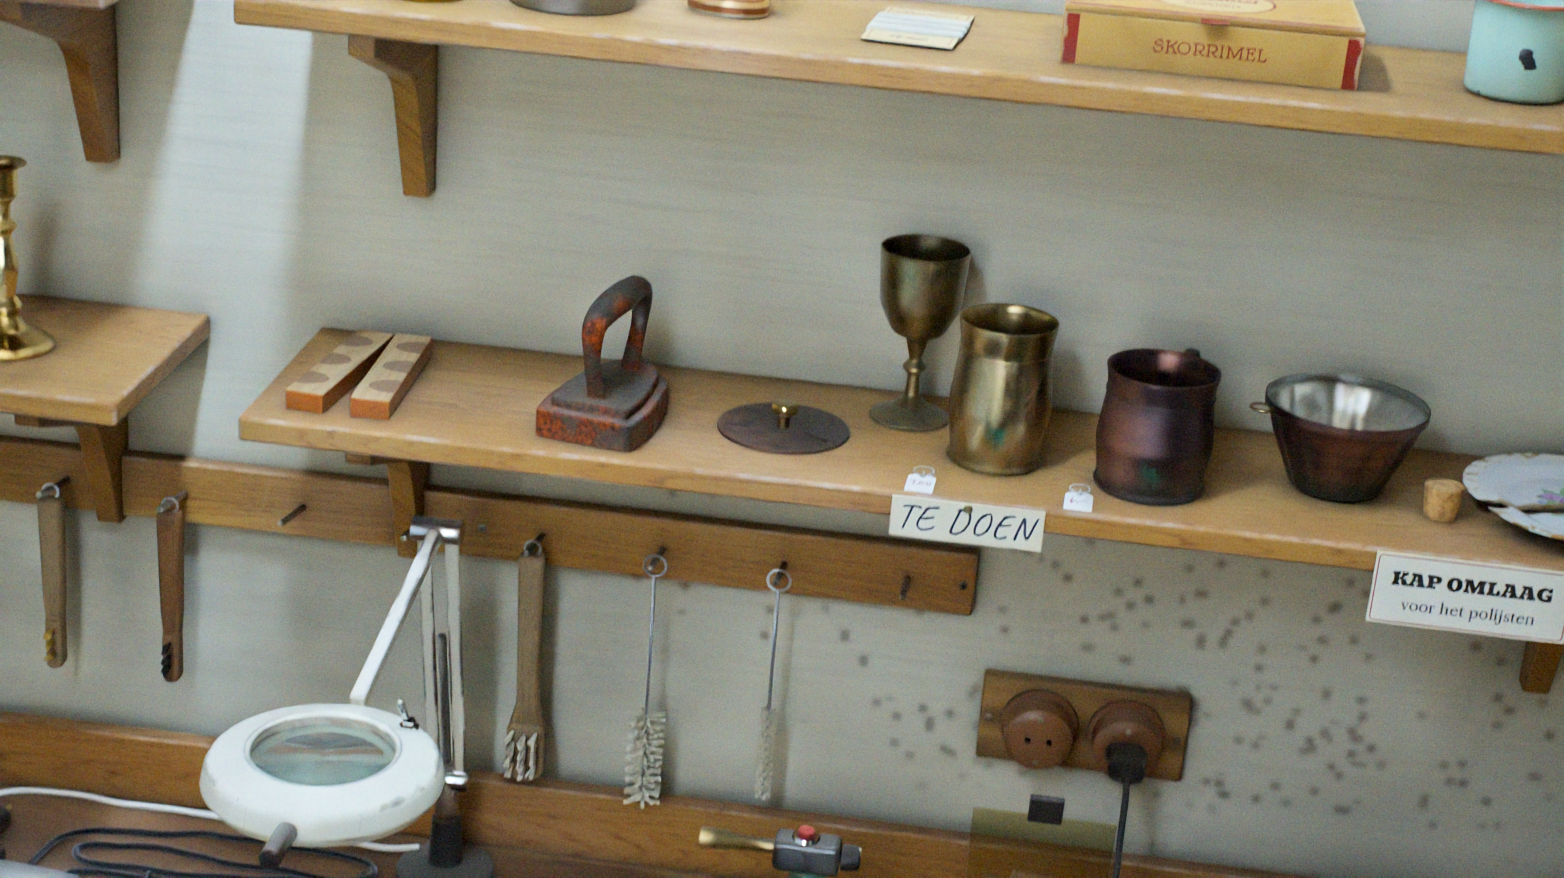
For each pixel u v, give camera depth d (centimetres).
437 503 227.4
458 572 214.0
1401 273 210.3
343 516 229.1
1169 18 187.0
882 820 235.7
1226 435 214.8
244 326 225.6
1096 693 226.5
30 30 203.2
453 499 227.0
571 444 202.7
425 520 211.4
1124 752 222.2
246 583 235.2
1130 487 199.4
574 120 214.7
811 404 214.8
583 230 218.2
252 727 185.7
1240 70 187.7
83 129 216.5
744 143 213.5
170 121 219.4
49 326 219.3
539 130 215.4
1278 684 225.4
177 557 227.5
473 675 235.6
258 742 184.9
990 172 211.6
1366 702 224.9
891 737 232.3
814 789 235.4
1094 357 216.4
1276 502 201.7
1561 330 210.3
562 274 219.9
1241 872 228.0
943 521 198.4
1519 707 223.2
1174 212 210.8
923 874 231.3
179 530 226.6
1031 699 226.1
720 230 216.6
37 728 237.9
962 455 203.7
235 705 240.2
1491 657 221.8
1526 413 213.3
